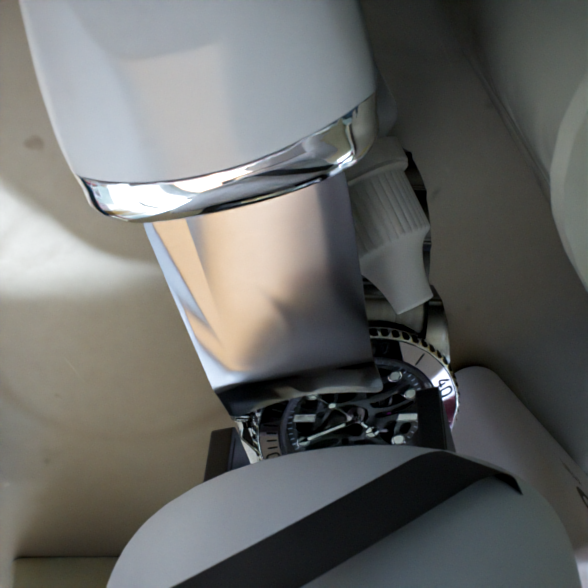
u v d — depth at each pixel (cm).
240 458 18.5
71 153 15.2
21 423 23.8
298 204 15.7
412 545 13.2
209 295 16.5
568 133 12.0
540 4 14.6
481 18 16.7
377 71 17.1
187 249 16.3
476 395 24.3
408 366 19.0
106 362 23.4
